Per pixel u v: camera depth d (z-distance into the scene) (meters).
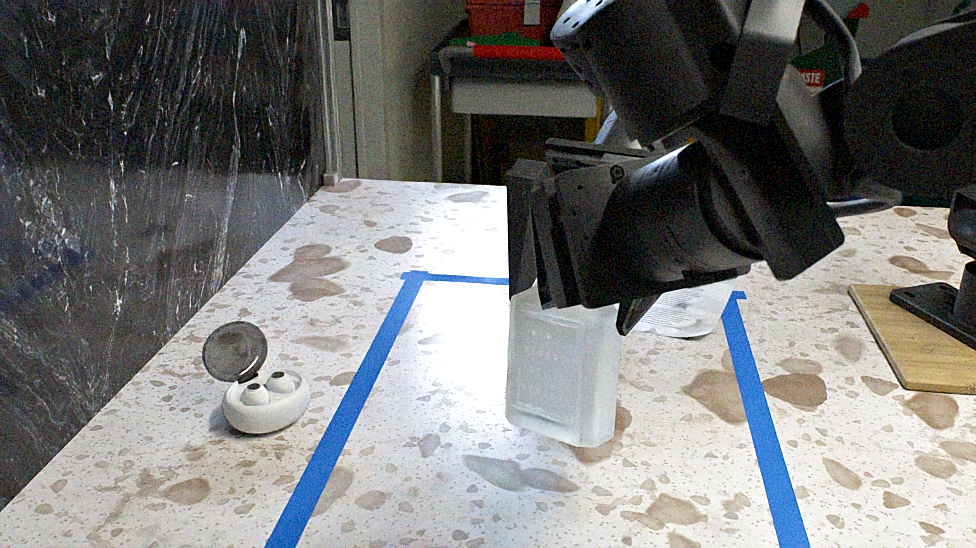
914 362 0.786
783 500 0.624
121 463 0.659
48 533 0.587
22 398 0.624
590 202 0.449
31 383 0.633
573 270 0.464
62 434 0.674
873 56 3.607
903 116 0.324
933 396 0.753
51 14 0.629
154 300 0.805
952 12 3.502
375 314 0.892
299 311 0.898
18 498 0.621
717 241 0.367
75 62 0.662
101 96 0.699
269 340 0.840
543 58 1.991
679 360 0.809
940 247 1.069
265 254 1.036
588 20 0.367
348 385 0.765
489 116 3.663
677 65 0.354
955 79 0.301
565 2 2.106
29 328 0.627
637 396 0.751
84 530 0.590
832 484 0.641
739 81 0.342
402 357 0.811
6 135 0.590
